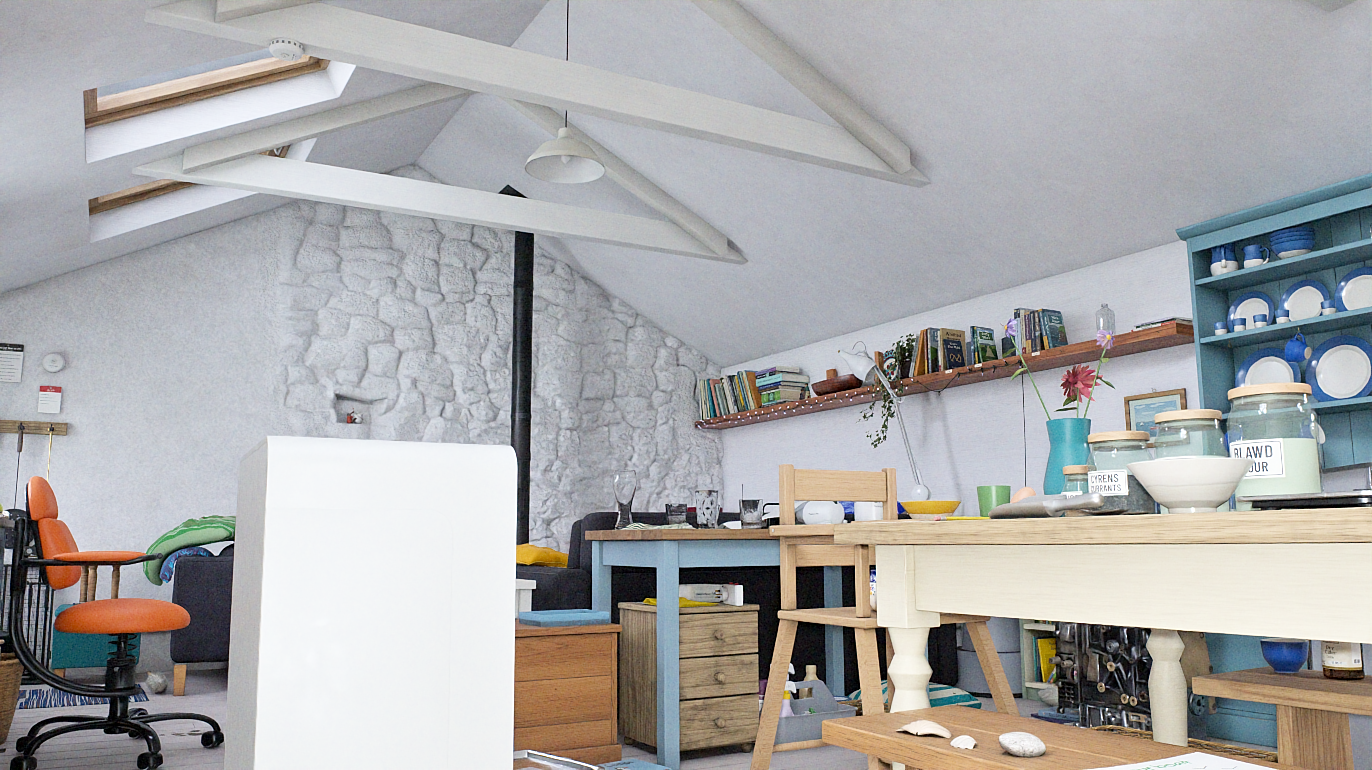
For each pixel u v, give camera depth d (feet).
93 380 18.450
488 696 5.066
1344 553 3.626
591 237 18.181
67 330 18.328
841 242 17.928
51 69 10.555
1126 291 15.058
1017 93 13.139
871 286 18.836
